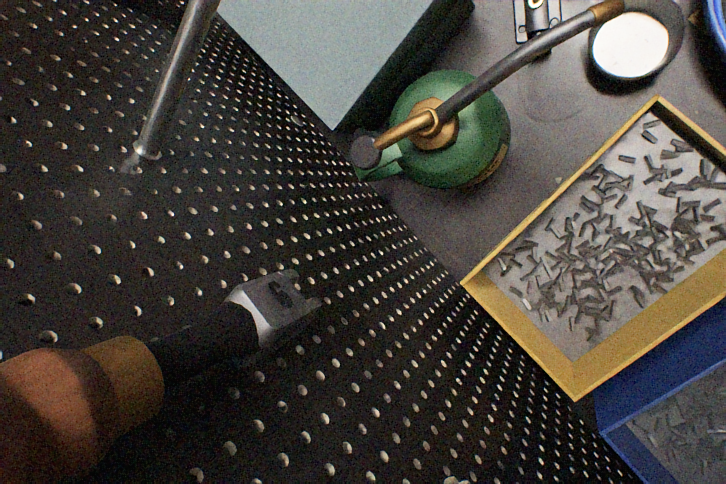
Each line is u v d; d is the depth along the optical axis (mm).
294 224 232
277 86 394
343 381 169
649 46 269
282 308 127
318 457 135
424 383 208
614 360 248
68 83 184
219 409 124
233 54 374
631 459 245
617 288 274
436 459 173
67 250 127
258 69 392
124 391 83
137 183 169
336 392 162
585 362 280
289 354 160
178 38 155
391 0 269
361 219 302
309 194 273
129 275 136
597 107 290
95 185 153
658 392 236
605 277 276
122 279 133
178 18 344
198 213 183
